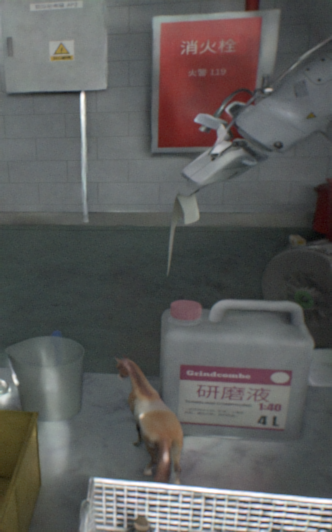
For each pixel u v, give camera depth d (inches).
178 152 165.55
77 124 167.58
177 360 35.01
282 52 150.14
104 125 166.27
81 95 161.86
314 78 32.86
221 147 34.28
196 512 29.08
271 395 34.79
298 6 145.23
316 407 39.62
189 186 38.44
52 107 166.89
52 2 148.46
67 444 37.28
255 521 30.64
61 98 165.37
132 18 153.37
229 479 33.62
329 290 96.99
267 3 146.21
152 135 156.28
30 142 172.35
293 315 34.31
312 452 35.42
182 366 35.10
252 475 33.84
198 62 146.81
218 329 34.61
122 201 174.61
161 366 36.02
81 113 163.94
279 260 104.86
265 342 33.51
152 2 150.93
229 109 37.92
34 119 169.29
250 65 144.88
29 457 30.54
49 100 166.22
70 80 155.61
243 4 147.28
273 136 34.54
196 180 34.86
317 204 155.77
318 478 33.34
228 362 34.42
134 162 169.07
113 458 35.81
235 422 36.06
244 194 167.01
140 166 169.23
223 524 29.07
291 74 151.87
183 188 38.74
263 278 109.42
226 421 36.15
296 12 145.85
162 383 36.23
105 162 170.66
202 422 36.51
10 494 26.29
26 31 152.53
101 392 42.60
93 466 35.23
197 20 142.92
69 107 166.00
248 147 38.01
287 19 146.85
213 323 35.36
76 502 32.54
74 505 32.34
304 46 148.64
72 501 32.63
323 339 100.24
